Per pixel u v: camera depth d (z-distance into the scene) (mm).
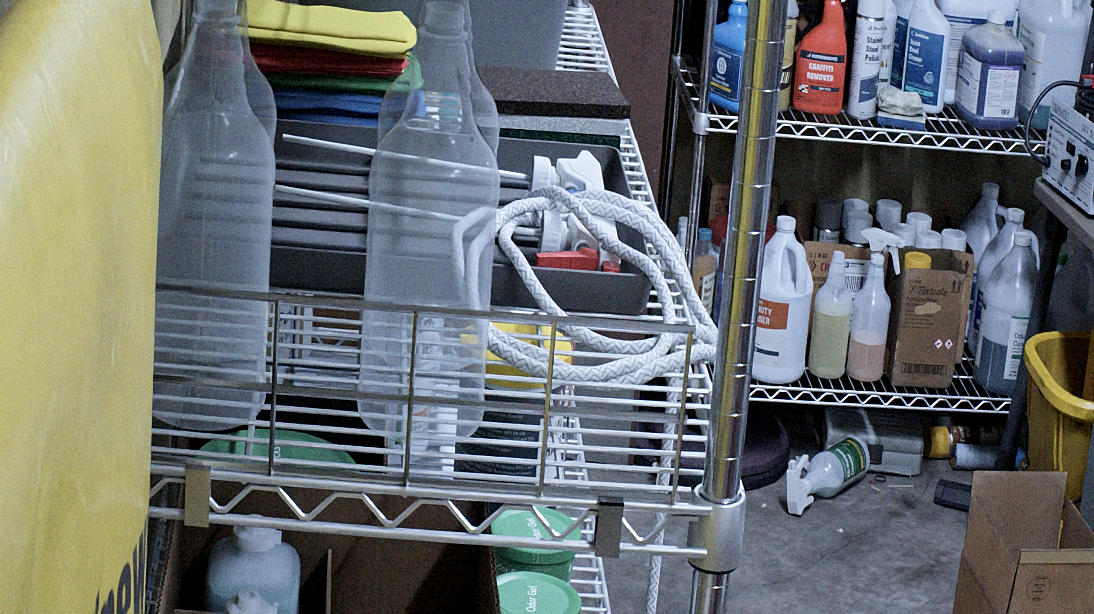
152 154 1018
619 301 1674
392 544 1808
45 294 760
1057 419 4365
